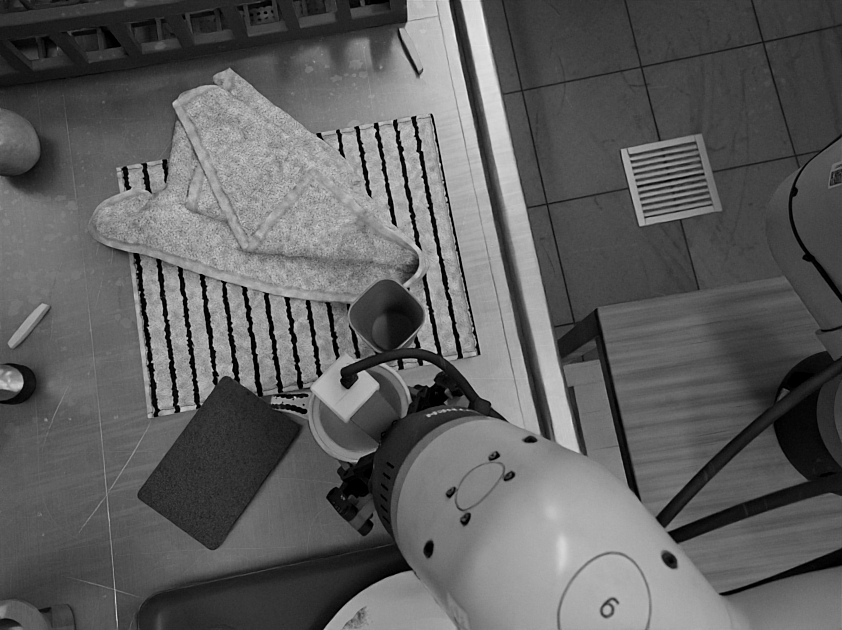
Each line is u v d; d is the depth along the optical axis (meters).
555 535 0.282
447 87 0.811
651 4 1.790
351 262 0.767
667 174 1.709
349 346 0.754
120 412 0.751
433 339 0.755
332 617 0.708
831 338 0.593
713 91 1.745
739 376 0.771
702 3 1.787
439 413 0.442
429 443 0.395
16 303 0.774
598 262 1.673
